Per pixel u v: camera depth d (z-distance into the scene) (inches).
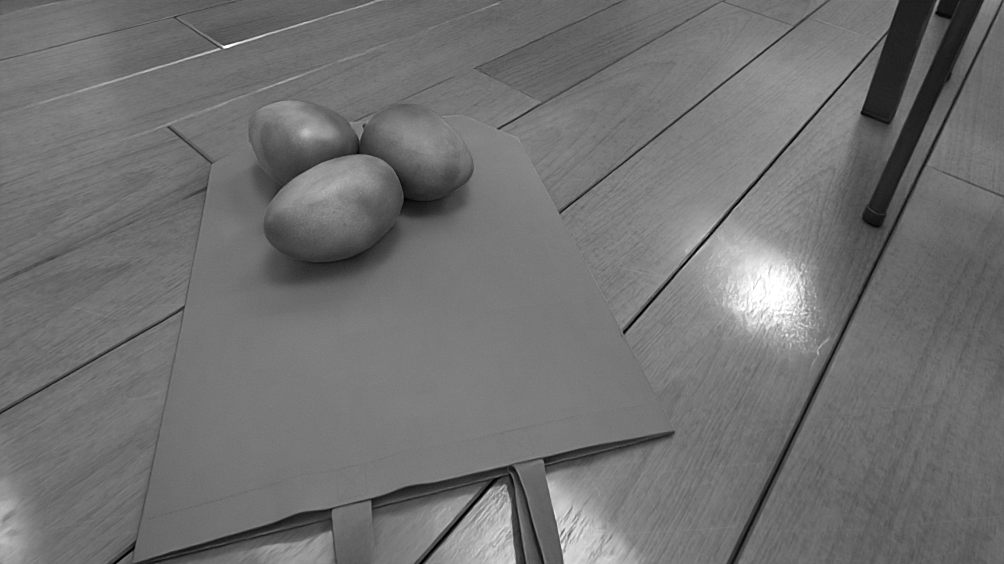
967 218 31.92
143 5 42.92
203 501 17.28
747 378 22.68
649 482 19.21
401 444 18.88
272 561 16.51
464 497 18.32
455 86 37.96
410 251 25.51
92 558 16.17
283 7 44.89
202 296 23.09
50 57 36.22
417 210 27.69
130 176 28.43
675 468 19.65
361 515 17.22
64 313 22.16
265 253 24.85
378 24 44.07
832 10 55.33
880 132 38.33
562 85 39.37
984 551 18.45
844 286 27.04
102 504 17.23
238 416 19.31
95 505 17.20
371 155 26.92
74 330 21.63
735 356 23.43
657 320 24.49
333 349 21.43
